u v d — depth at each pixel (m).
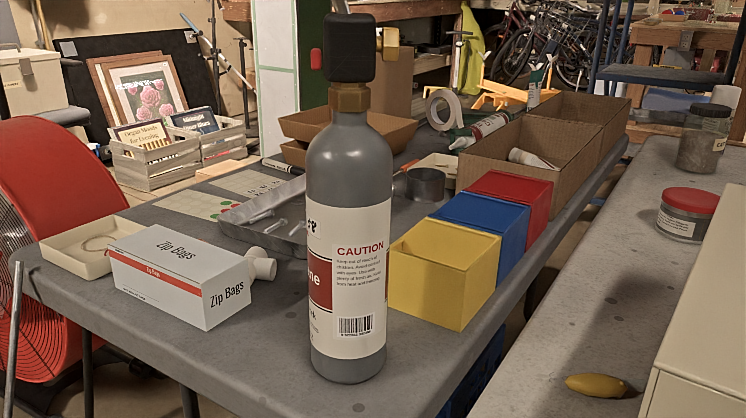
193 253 0.618
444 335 0.586
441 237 0.686
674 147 1.261
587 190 1.003
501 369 0.539
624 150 1.327
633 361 0.553
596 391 0.494
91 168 1.280
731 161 1.172
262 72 2.932
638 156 1.191
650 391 0.302
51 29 3.071
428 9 4.776
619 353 0.564
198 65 3.854
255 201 0.853
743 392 0.275
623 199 0.958
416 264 0.592
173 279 0.582
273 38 2.814
